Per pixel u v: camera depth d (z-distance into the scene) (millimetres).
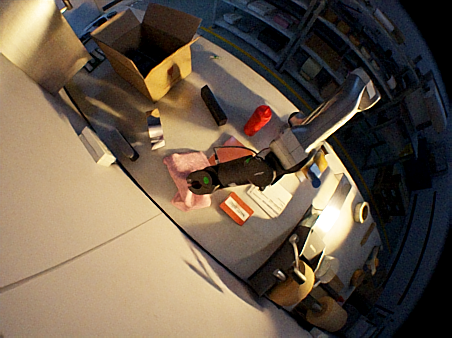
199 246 607
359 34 1164
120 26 510
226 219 602
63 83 442
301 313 486
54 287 75
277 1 1634
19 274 52
